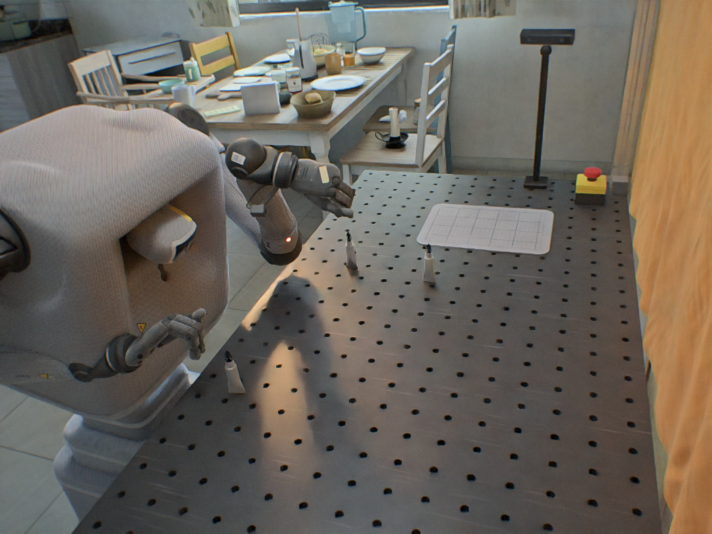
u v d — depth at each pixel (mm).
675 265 862
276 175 1008
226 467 862
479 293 1186
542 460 825
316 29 3580
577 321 1082
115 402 1019
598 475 796
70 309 890
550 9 3116
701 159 770
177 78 3144
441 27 3340
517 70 3328
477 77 3419
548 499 771
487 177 1672
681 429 701
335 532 757
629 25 3037
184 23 3843
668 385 805
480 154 3653
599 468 805
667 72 1072
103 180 901
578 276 1207
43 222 830
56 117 1080
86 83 4305
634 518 738
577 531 729
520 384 956
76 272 854
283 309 1197
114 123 1069
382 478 822
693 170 798
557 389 947
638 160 1355
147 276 1048
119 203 891
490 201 1539
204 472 858
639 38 1356
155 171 966
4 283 929
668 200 964
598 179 1470
